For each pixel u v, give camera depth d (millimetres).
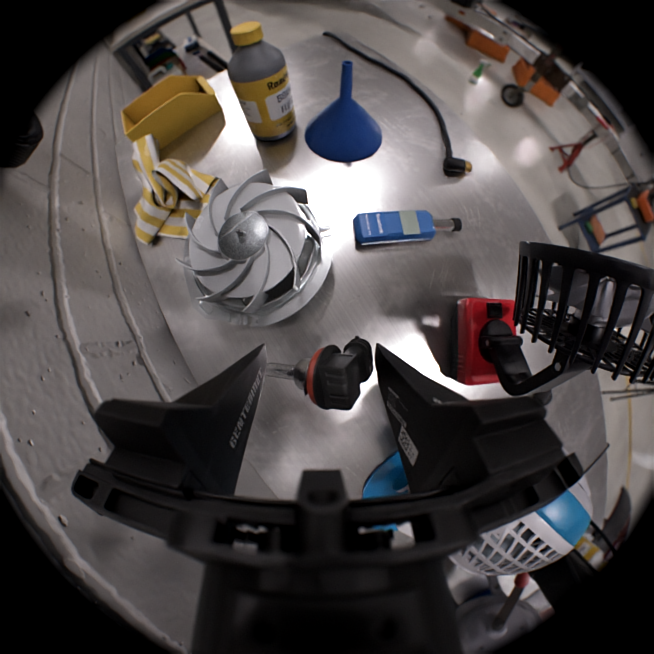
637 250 1170
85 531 64
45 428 79
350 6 1256
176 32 1281
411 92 292
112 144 298
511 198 287
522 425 50
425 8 1254
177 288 289
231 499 52
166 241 290
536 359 282
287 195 212
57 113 130
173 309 288
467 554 124
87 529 66
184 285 289
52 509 54
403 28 1238
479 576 273
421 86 293
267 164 291
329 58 296
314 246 237
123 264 248
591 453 275
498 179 288
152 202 249
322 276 238
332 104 231
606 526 352
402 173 289
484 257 286
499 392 282
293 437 284
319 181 290
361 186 289
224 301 237
